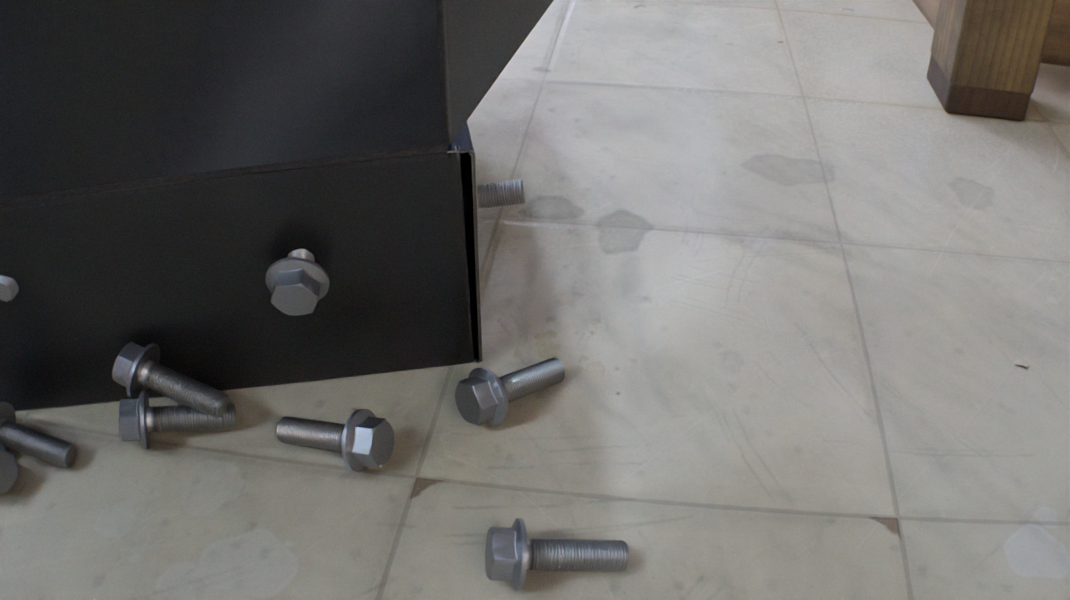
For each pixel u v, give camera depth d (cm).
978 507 34.2
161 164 33.6
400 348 41.3
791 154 58.4
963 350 42.1
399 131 34.4
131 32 28.7
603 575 32.7
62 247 35.3
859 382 40.6
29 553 33.4
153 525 34.8
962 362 41.4
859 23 78.8
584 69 70.1
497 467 37.3
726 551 33.4
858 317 44.5
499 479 36.8
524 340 43.9
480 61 34.5
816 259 48.7
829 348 42.6
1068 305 44.6
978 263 48.0
